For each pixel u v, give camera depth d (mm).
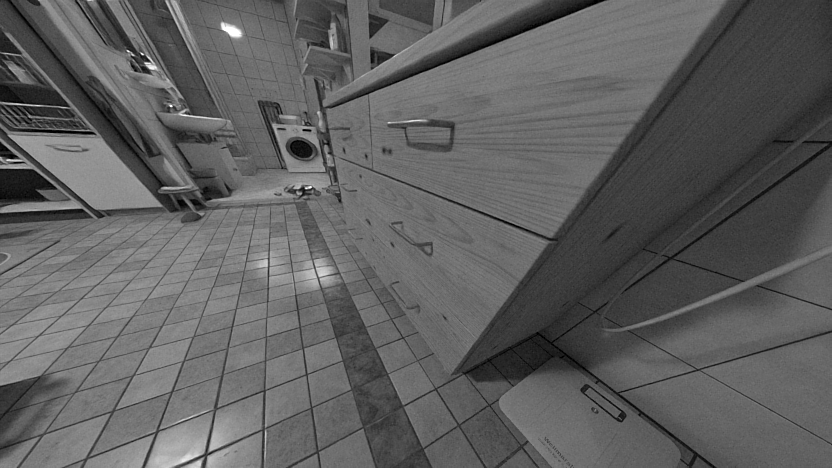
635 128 126
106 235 1229
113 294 813
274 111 3252
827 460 335
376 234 681
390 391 557
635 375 532
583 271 335
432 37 231
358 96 509
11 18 956
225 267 1012
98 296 800
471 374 611
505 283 255
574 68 140
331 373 590
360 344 678
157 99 1900
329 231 1460
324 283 946
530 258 214
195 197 1696
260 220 1568
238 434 461
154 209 1565
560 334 682
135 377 552
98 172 1301
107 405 495
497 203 229
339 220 1663
